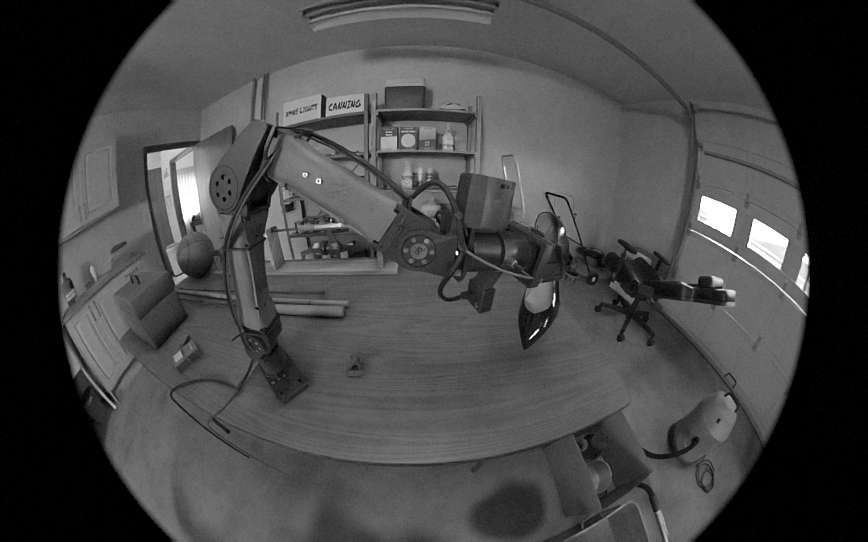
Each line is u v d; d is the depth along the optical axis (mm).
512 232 285
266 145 144
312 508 398
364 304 584
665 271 1497
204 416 556
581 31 646
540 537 292
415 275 747
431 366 403
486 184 210
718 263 728
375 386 351
